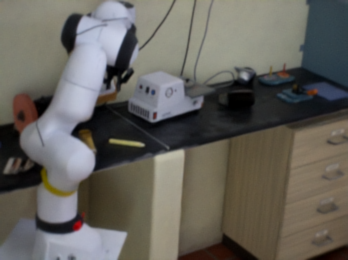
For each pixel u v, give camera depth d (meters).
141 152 2.526
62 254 2.130
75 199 2.115
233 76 3.149
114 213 2.855
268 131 3.098
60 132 2.057
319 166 3.136
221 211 3.485
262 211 3.229
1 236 2.837
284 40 3.310
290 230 3.184
